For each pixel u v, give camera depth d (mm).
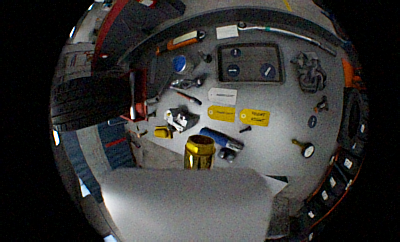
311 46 173
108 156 1825
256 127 337
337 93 150
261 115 322
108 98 257
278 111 295
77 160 676
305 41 181
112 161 1942
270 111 307
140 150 2513
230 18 264
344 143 231
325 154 206
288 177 1030
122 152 2397
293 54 226
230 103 359
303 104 248
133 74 465
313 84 198
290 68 246
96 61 1790
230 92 351
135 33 1477
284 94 276
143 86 533
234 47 305
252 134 347
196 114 425
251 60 296
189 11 1144
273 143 319
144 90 533
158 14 1087
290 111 276
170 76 446
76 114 113
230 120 371
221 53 332
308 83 209
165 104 489
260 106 319
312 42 152
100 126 1671
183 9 1126
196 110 421
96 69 2397
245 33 280
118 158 2180
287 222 535
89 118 172
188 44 366
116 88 300
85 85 137
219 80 332
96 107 200
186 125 388
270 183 465
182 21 286
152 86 512
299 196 924
